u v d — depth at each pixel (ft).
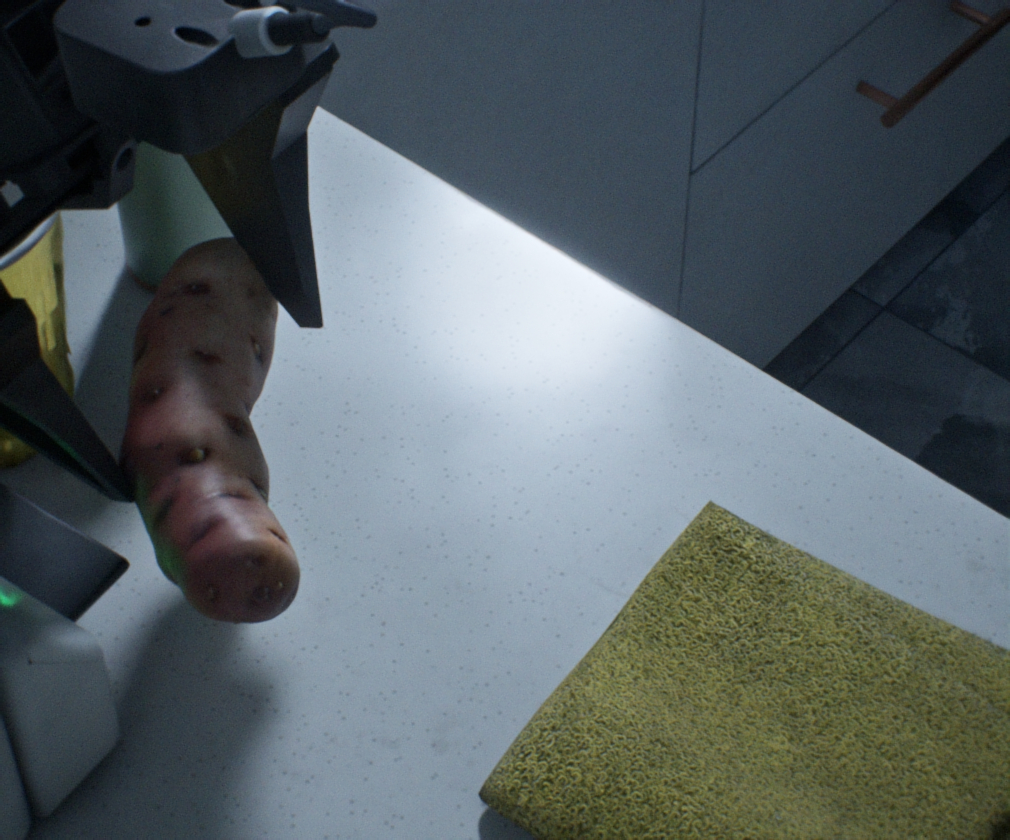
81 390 2.507
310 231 2.220
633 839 2.074
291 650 2.281
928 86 5.609
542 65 4.393
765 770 2.133
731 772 2.121
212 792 2.172
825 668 2.202
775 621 2.237
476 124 4.313
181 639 2.289
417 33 4.003
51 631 2.026
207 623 2.302
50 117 1.952
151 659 2.273
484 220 2.682
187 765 2.192
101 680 2.094
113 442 2.458
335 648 2.283
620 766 2.106
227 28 1.778
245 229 2.247
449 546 2.367
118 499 2.129
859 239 6.153
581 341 2.555
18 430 2.095
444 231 2.669
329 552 2.362
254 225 2.233
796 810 2.092
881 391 6.475
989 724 2.160
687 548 2.281
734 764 2.132
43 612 2.073
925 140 6.169
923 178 6.301
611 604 2.319
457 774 2.187
